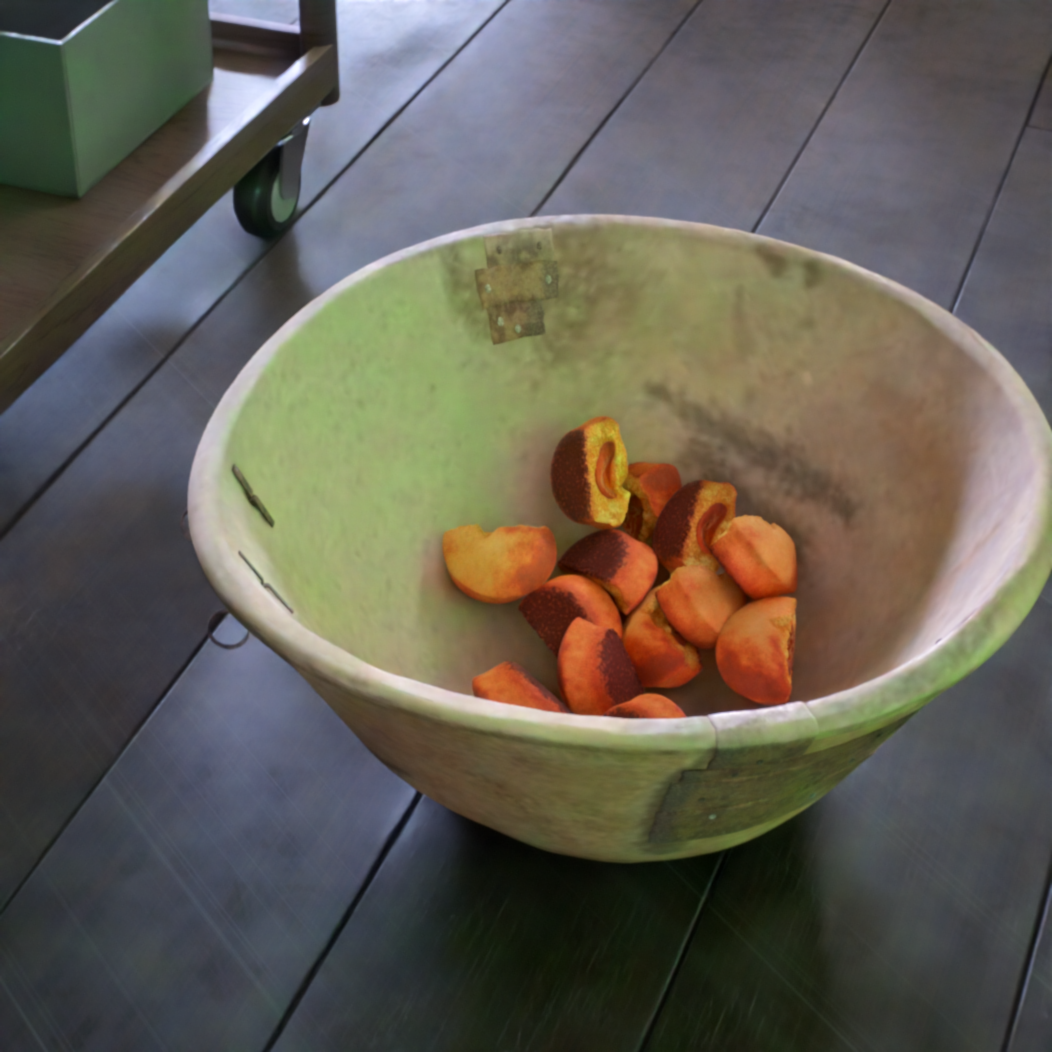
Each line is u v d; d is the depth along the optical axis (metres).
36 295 1.314
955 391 1.109
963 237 1.634
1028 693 1.217
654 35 1.920
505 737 0.875
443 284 1.178
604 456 1.179
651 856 1.028
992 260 1.607
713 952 1.061
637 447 1.217
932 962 1.055
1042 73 1.877
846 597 1.142
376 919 1.076
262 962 1.051
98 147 1.419
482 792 0.965
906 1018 1.027
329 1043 1.012
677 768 0.885
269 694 1.209
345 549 1.120
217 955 1.054
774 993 1.039
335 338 1.131
